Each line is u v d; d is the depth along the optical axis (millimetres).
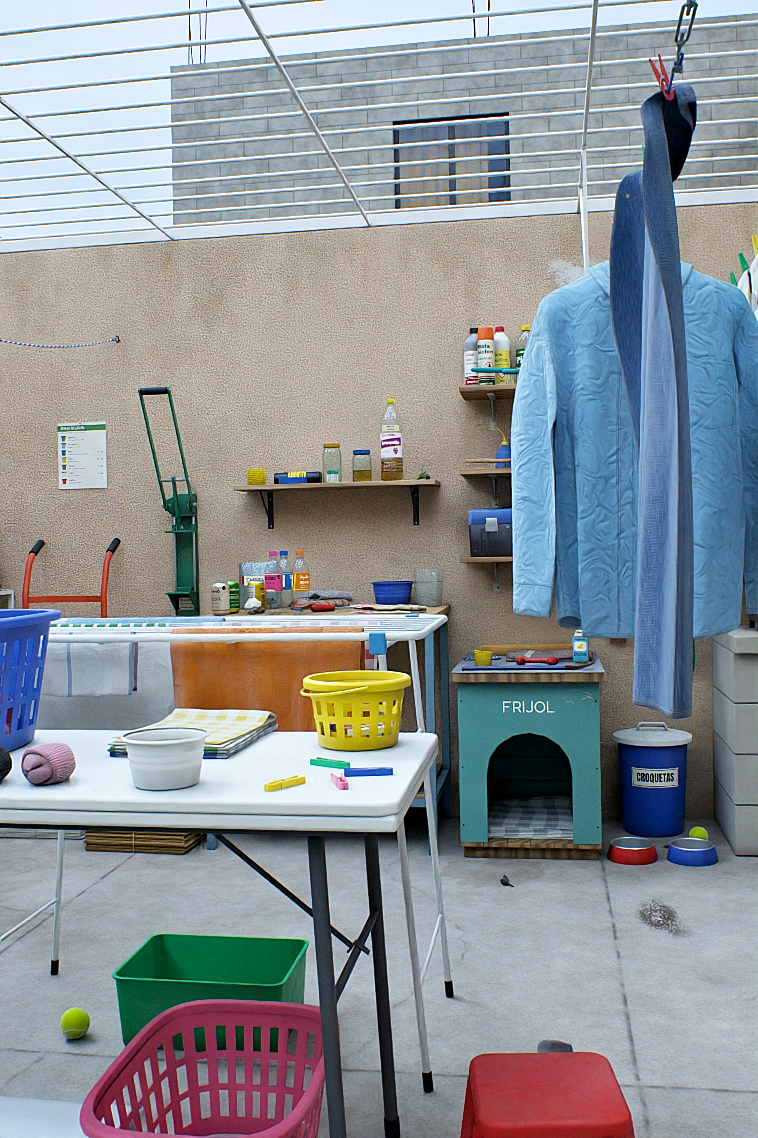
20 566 4626
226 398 4467
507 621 4305
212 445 4481
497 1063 1747
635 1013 2476
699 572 2185
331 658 2158
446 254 4313
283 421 4432
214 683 2198
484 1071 1721
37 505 4608
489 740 3721
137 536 4540
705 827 4081
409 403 4349
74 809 1532
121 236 4525
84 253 4552
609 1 2610
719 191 4144
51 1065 2278
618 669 4240
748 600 2259
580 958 2818
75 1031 2379
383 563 4378
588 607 2234
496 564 4303
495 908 3225
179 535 4503
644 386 1922
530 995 2592
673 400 1695
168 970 2601
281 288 4422
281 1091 1984
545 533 2286
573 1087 1662
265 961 2565
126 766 1747
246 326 4448
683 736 3974
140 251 4513
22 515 4620
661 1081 2157
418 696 2588
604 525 2244
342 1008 2542
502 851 3741
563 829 3811
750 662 3673
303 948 2495
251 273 4440
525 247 4264
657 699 1731
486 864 3675
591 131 3440
